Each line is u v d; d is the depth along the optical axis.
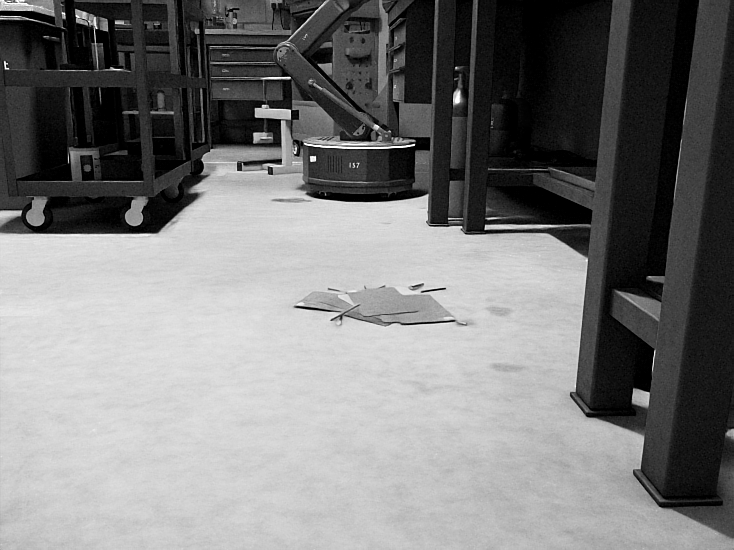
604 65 2.735
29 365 1.188
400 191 3.263
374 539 0.738
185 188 3.292
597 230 0.989
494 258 1.978
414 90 3.373
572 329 1.395
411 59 3.335
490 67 2.174
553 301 1.579
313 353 1.255
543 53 3.485
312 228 2.378
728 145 0.698
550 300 1.586
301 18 4.725
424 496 0.817
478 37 2.148
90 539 0.733
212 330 1.369
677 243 0.766
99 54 5.765
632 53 0.892
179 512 0.781
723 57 0.677
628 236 0.956
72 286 1.660
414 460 0.896
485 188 2.273
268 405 1.047
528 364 1.214
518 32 3.332
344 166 2.900
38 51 2.585
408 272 1.818
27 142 2.595
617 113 0.919
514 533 0.750
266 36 5.230
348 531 0.751
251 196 3.068
